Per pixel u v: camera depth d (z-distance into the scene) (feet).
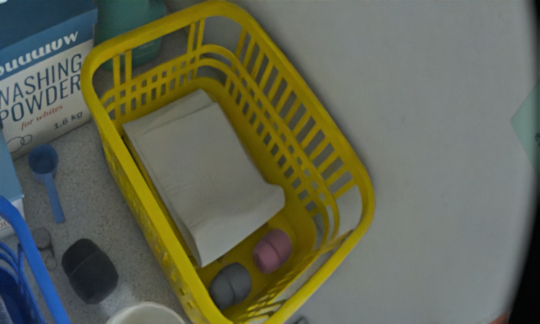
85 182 2.301
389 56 1.440
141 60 2.712
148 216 1.569
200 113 2.344
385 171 1.609
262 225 2.039
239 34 2.417
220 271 1.939
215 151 2.215
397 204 1.565
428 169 1.346
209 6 2.192
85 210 2.213
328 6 1.702
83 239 1.971
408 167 1.462
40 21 1.819
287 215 2.185
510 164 0.888
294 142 2.049
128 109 2.319
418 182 1.415
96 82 2.672
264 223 2.044
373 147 1.657
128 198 2.093
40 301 1.937
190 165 2.167
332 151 1.944
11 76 1.883
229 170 2.154
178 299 1.949
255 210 1.924
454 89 1.135
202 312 1.363
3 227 1.987
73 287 1.875
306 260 1.802
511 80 0.838
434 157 1.302
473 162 1.088
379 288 1.761
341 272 2.058
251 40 2.189
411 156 1.434
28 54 1.852
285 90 2.046
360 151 1.748
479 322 1.056
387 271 1.688
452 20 1.069
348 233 1.577
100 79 2.687
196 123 2.307
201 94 2.432
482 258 1.058
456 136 1.164
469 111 1.076
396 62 1.410
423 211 1.405
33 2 1.884
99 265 1.868
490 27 0.894
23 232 1.484
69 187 2.280
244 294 1.855
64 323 1.318
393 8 1.347
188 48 2.293
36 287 1.974
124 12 2.343
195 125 2.300
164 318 1.567
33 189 2.260
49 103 2.176
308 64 1.950
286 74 2.013
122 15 2.356
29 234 1.489
